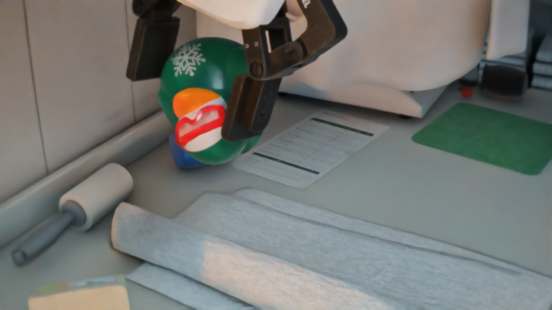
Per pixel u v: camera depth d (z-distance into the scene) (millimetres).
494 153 1062
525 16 877
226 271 695
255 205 884
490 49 862
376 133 1135
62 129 917
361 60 1013
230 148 388
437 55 957
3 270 774
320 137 1118
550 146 1086
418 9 931
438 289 720
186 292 737
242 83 353
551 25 2385
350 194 947
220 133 382
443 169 1016
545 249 815
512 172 1006
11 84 814
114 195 878
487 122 1177
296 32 1023
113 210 905
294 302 656
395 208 911
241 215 856
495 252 812
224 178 990
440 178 989
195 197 939
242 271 686
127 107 1041
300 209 894
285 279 665
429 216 892
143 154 1057
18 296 729
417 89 988
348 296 640
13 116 828
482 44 969
